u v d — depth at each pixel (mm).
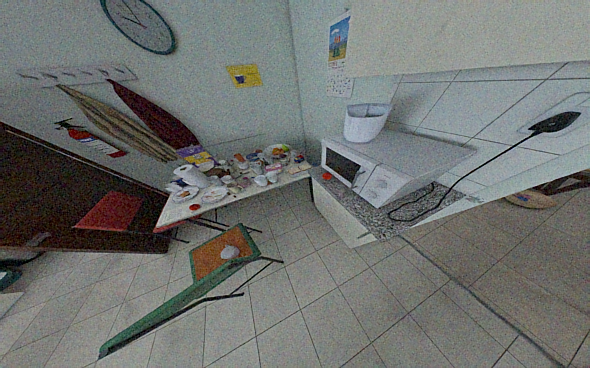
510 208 1292
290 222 1401
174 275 1101
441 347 703
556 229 1105
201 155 1110
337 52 738
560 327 717
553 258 955
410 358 685
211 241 887
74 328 899
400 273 969
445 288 883
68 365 774
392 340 736
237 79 1058
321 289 940
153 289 1036
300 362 707
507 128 389
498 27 189
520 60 187
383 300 865
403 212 522
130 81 856
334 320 816
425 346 710
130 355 782
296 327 808
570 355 650
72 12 630
